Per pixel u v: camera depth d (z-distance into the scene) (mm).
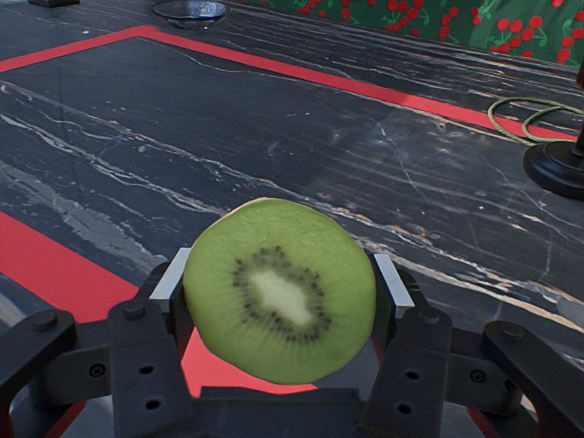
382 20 710
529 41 619
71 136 370
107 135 375
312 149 375
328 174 344
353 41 648
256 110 433
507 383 98
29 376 85
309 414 76
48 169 328
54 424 94
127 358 79
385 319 118
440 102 476
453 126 428
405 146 389
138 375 74
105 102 429
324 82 505
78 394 99
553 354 94
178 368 77
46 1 704
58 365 95
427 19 674
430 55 613
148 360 78
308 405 78
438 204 319
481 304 243
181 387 72
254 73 517
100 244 265
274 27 687
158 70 507
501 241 288
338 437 71
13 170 324
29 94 434
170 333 114
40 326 94
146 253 261
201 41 607
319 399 80
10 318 218
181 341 120
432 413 69
